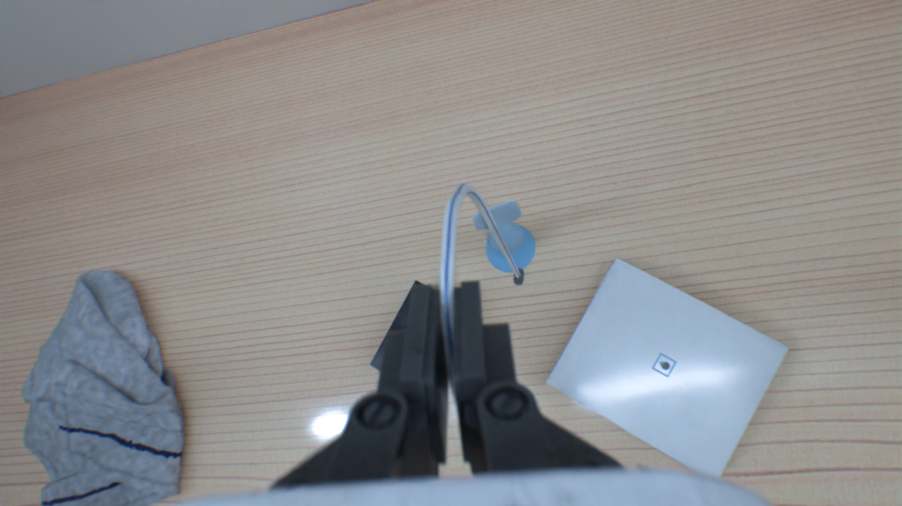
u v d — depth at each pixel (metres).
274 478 0.564
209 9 0.614
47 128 0.695
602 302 0.492
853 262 0.502
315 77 0.638
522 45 0.599
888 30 0.533
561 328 0.539
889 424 0.475
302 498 0.075
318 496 0.075
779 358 0.459
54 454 0.603
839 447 0.479
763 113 0.540
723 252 0.524
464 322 0.128
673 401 0.467
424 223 0.583
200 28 0.643
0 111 0.714
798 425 0.487
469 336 0.123
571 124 0.573
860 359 0.488
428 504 0.072
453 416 0.542
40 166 0.687
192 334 0.609
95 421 0.571
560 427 0.107
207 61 0.669
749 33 0.557
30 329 0.647
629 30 0.580
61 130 0.691
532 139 0.578
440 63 0.613
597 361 0.484
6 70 0.664
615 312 0.489
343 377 0.569
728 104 0.548
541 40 0.596
